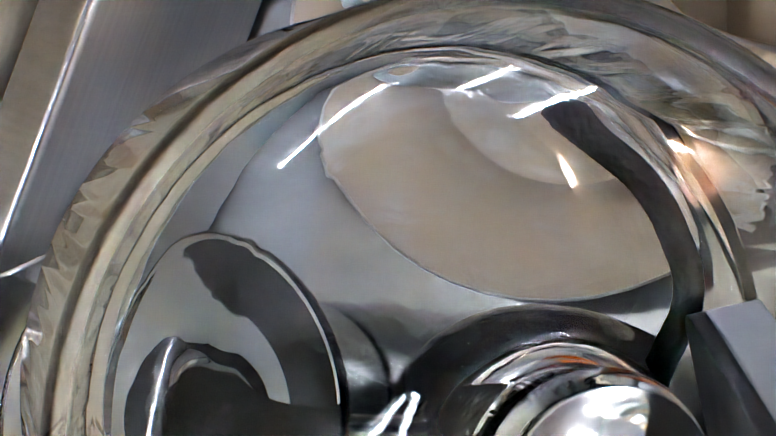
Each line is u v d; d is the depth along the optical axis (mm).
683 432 152
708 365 156
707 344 155
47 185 465
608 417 149
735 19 450
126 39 471
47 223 471
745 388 144
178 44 490
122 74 475
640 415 150
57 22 459
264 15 517
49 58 459
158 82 489
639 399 151
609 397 150
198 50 498
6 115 462
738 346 153
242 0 507
